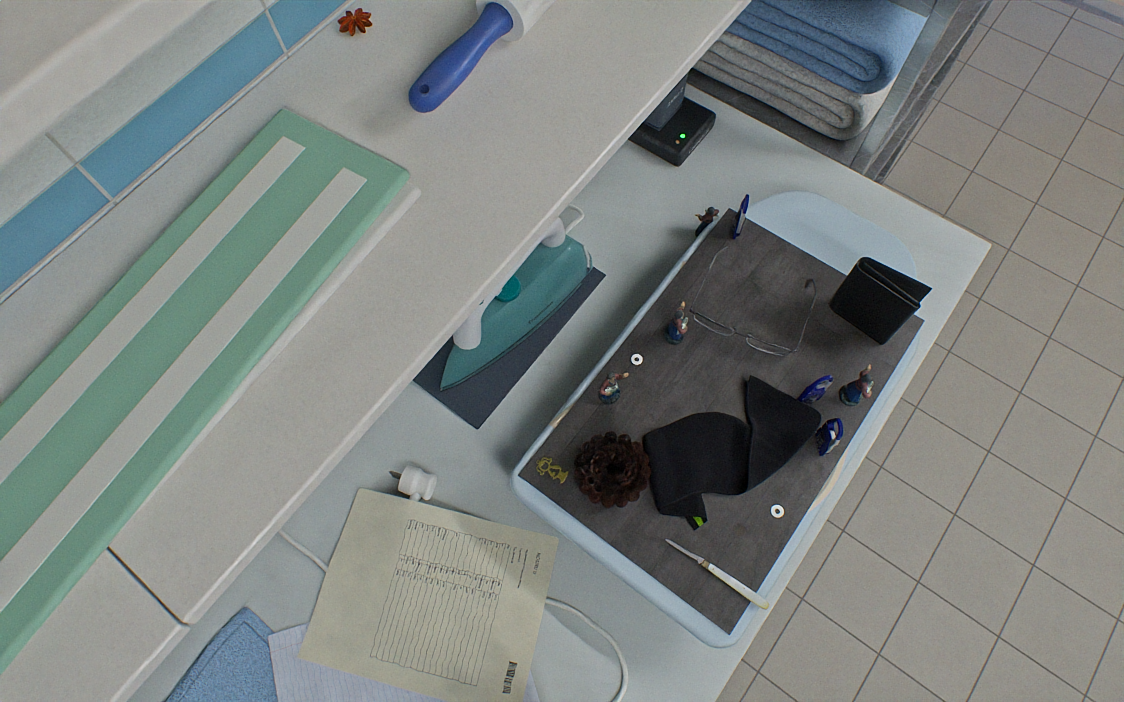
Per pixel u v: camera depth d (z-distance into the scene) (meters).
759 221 1.031
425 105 0.600
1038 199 2.194
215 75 0.621
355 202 0.571
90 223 0.602
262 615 0.920
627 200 1.164
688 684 0.866
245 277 0.546
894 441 1.900
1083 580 1.735
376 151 0.619
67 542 0.467
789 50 1.185
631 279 1.103
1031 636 1.689
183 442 0.494
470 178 0.603
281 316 0.531
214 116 0.644
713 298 0.980
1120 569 1.742
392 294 0.559
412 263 0.570
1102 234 2.134
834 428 0.847
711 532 0.851
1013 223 2.163
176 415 0.501
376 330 0.547
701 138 1.188
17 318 0.565
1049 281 2.076
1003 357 1.985
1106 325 2.011
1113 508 1.803
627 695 0.864
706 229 1.031
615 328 1.069
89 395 0.511
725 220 1.031
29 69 0.209
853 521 1.819
